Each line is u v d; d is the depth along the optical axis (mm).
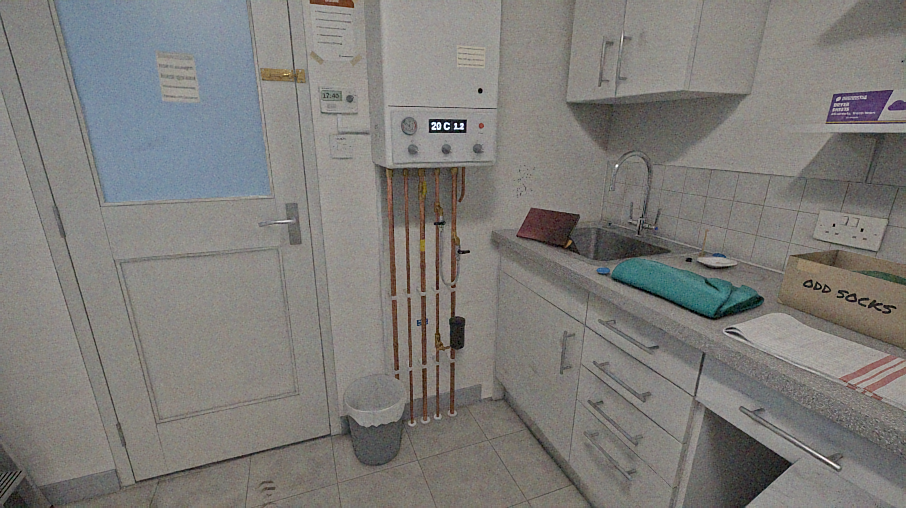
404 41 1206
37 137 1192
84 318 1364
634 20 1355
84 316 1362
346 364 1762
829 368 747
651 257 1419
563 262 1373
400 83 1236
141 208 1334
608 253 1823
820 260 1060
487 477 1619
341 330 1709
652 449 1110
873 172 1055
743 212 1367
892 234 1029
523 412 1925
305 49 1372
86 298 1350
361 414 1562
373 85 1359
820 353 802
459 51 1271
